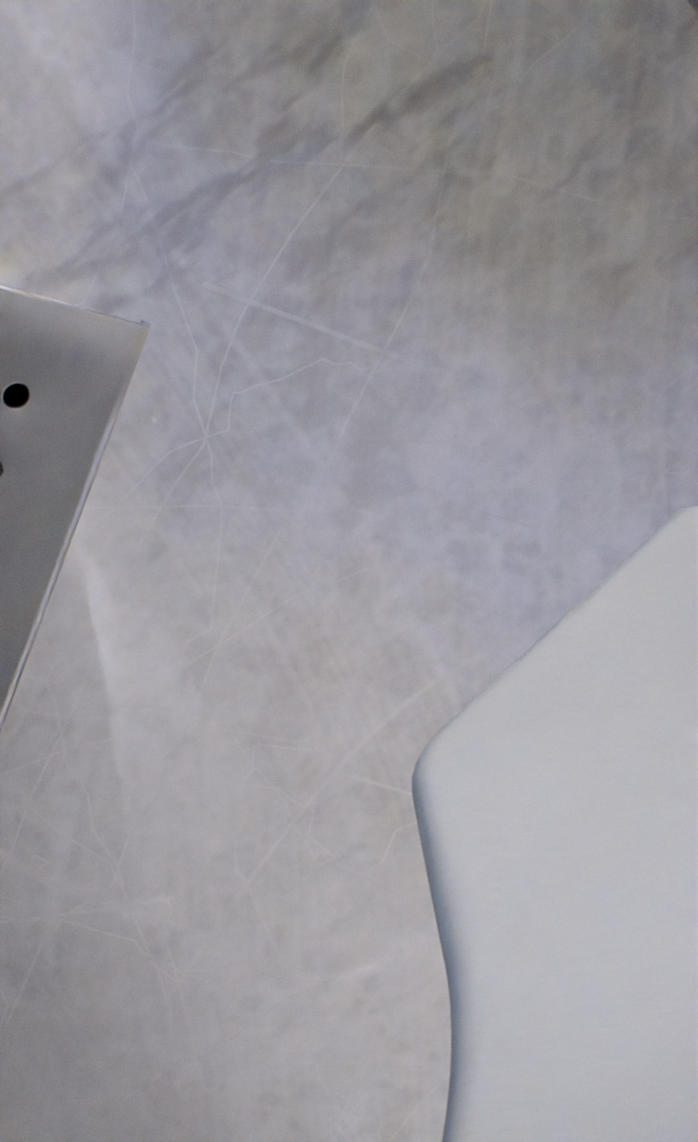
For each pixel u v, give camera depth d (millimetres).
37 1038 266
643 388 258
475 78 241
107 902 262
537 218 248
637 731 72
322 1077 277
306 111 237
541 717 76
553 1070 54
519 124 244
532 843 66
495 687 80
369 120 239
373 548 256
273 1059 275
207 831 262
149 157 235
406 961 275
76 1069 268
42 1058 267
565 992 57
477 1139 52
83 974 264
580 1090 53
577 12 241
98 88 231
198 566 251
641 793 67
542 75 243
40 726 253
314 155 239
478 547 259
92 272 237
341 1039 276
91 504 246
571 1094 53
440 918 63
